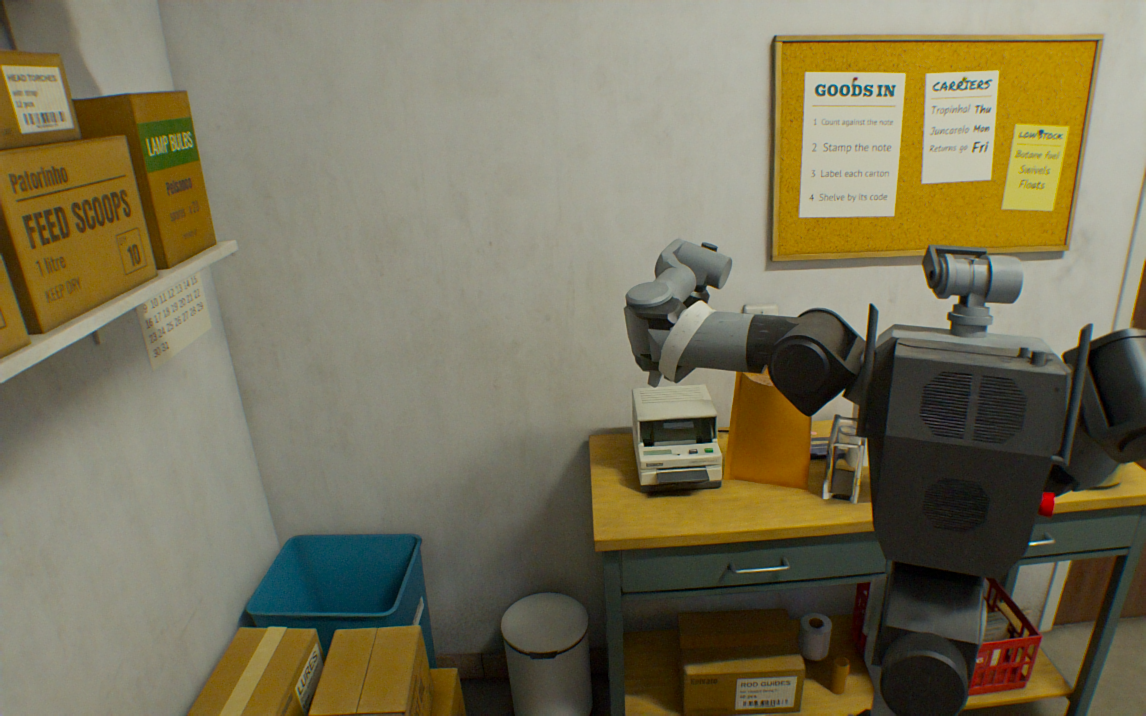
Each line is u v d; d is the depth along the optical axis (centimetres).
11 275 81.2
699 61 163.1
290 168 170.7
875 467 99.4
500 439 199.0
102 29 135.7
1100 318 187.8
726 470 171.0
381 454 200.3
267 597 188.7
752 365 108.6
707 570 157.8
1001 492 83.6
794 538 155.0
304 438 198.2
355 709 138.4
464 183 173.1
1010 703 183.1
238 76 162.2
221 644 172.0
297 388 192.5
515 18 159.1
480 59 162.4
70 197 89.4
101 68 135.4
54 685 114.3
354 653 153.4
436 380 192.2
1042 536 156.7
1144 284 184.4
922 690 89.0
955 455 84.3
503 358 190.1
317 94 164.4
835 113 165.9
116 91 140.3
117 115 104.6
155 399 152.0
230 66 161.3
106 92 137.0
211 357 178.4
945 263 95.9
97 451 131.0
